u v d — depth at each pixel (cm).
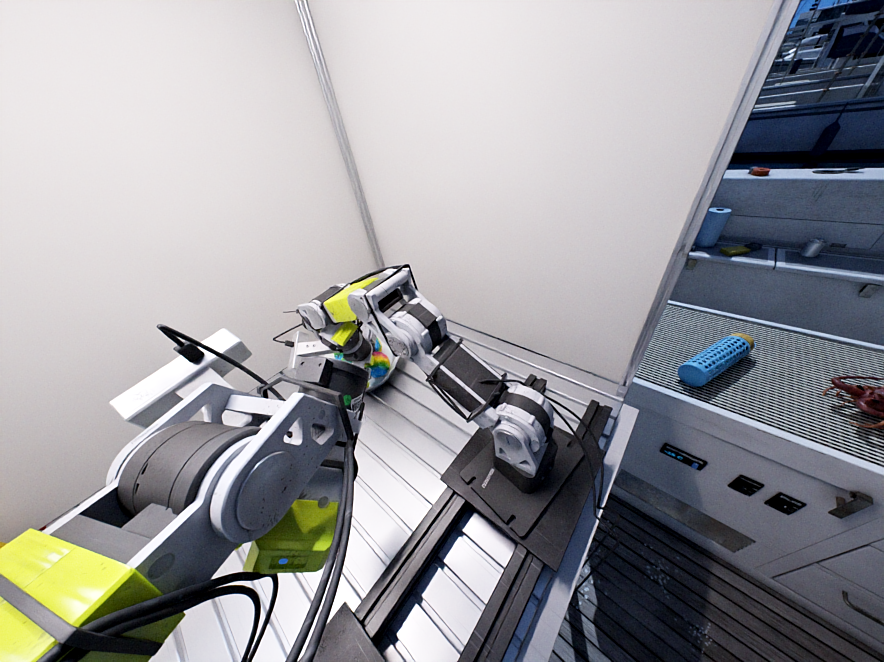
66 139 43.3
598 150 41.9
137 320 55.9
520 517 40.7
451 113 52.6
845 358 81.1
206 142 55.1
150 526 11.9
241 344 24.8
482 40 43.2
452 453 56.8
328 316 47.5
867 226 151.5
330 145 72.4
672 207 40.2
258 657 37.2
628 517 117.9
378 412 65.8
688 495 97.3
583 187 45.8
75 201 45.8
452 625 37.1
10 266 43.2
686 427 83.2
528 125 45.8
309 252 77.3
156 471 13.3
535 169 48.9
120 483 13.5
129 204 50.2
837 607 84.2
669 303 110.4
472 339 81.6
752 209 175.3
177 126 51.5
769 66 27.9
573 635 94.6
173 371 22.3
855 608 77.1
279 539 16.6
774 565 90.5
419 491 50.8
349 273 89.0
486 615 34.5
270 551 16.0
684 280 194.7
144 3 44.6
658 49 33.0
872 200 146.1
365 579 42.0
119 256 51.3
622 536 113.3
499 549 42.7
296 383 20.7
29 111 40.3
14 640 8.4
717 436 76.7
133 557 10.5
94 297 50.7
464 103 50.1
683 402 77.6
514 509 41.6
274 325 76.6
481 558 42.1
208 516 12.6
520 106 45.0
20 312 45.3
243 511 13.0
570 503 42.0
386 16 50.1
